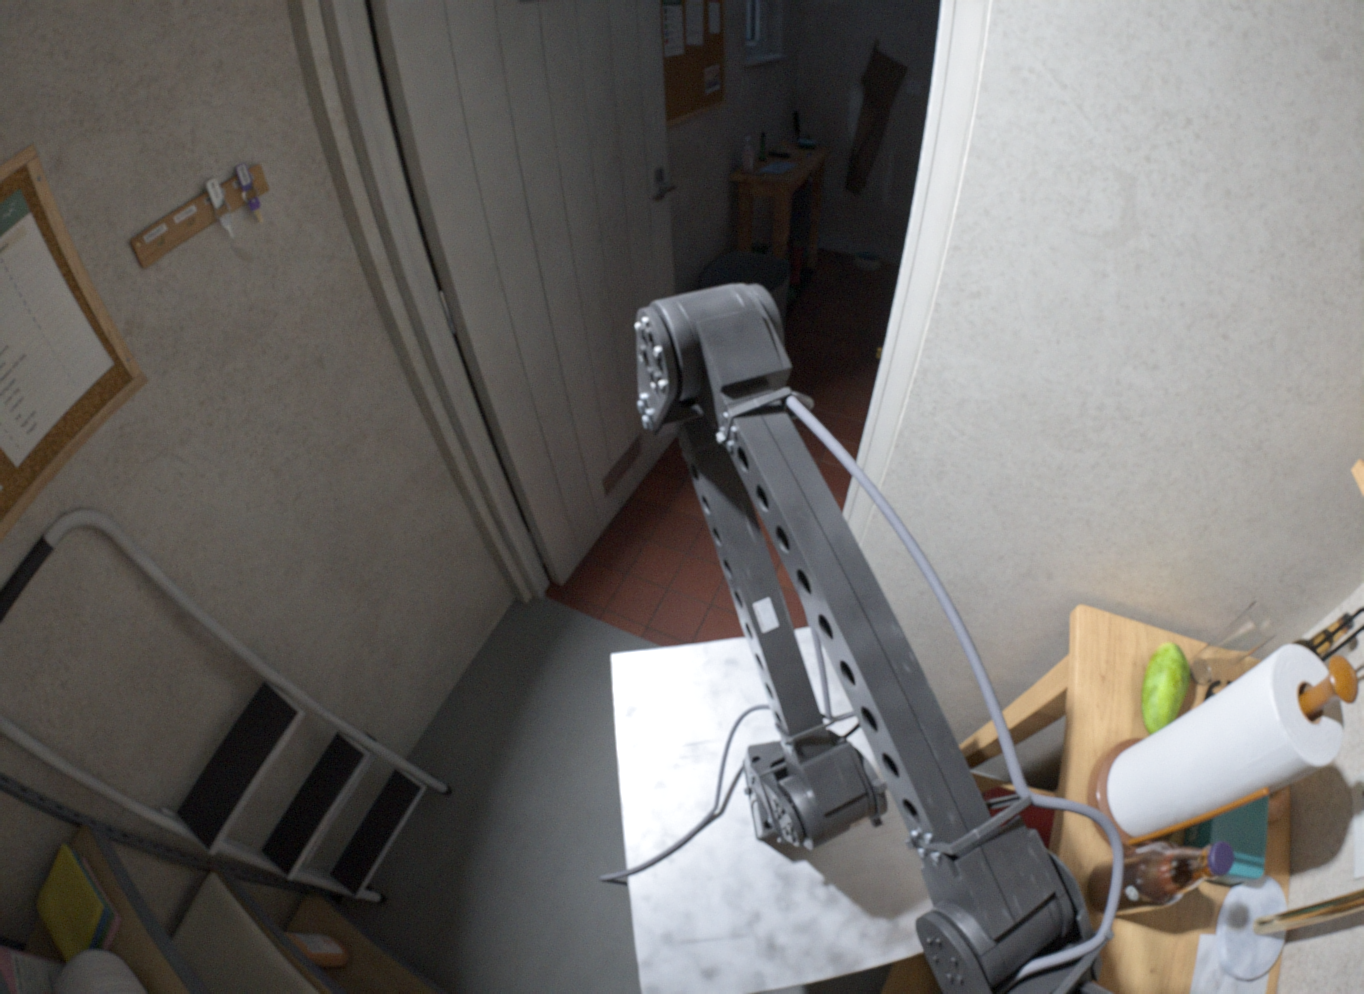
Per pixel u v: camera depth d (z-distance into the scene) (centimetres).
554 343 131.4
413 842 118.8
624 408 176.1
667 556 184.4
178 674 66.0
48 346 36.1
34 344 33.9
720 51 180.0
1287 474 41.8
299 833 80.8
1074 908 19.2
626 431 182.6
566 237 120.3
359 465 100.7
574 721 145.7
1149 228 36.3
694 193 206.7
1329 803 34.0
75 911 28.3
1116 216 37.3
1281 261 30.0
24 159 23.1
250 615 81.0
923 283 54.4
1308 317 31.0
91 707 48.3
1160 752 41.4
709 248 239.3
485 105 83.0
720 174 223.8
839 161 305.4
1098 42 27.7
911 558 81.7
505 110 87.6
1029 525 66.9
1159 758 41.1
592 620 168.1
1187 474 50.0
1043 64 31.6
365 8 55.8
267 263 67.7
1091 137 33.8
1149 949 35.6
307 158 66.5
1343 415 33.4
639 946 44.7
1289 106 20.8
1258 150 25.4
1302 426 37.6
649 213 148.2
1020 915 18.3
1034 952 17.9
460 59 72.9
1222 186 29.6
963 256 47.6
